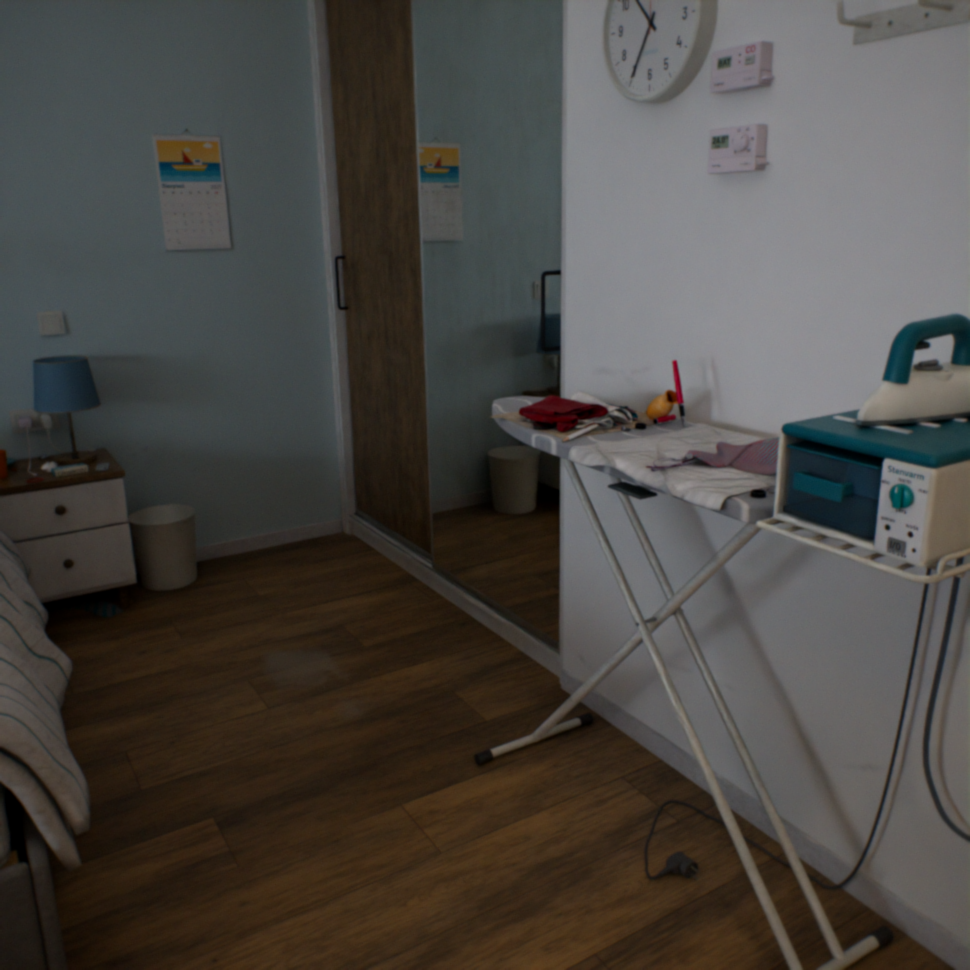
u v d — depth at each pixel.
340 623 3.076
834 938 1.648
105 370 3.324
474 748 2.338
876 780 1.733
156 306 3.366
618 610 2.347
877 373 1.589
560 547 2.535
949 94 1.407
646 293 2.063
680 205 1.928
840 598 1.735
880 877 1.763
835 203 1.607
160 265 3.341
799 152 1.654
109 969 1.676
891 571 1.146
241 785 2.207
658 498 2.141
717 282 1.874
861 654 1.715
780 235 1.719
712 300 1.893
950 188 1.428
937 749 1.609
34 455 3.265
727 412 1.908
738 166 1.741
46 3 2.978
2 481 2.958
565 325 2.345
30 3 2.956
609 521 2.319
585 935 1.729
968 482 1.135
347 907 1.810
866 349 1.600
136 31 3.130
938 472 1.096
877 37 1.489
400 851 1.966
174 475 3.543
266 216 3.502
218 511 3.669
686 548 2.085
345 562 3.621
